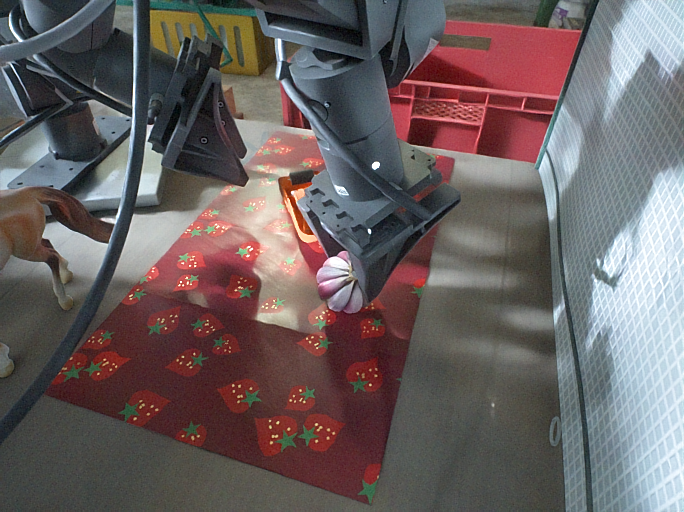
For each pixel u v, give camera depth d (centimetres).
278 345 38.1
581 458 28.5
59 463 30.7
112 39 35.8
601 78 40.0
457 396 34.7
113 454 31.2
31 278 44.3
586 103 44.4
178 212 52.6
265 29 26.0
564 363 35.3
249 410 33.6
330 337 38.7
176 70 36.4
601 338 29.8
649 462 20.4
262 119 198.9
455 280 44.3
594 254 33.7
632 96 32.4
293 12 22.6
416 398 34.5
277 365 36.6
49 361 19.0
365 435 32.2
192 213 52.5
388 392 34.8
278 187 56.5
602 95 39.1
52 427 32.7
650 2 32.3
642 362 23.2
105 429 32.6
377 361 36.9
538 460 31.0
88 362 36.8
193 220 51.5
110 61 35.8
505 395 34.8
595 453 27.1
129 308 41.2
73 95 51.1
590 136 41.5
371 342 38.3
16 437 32.1
